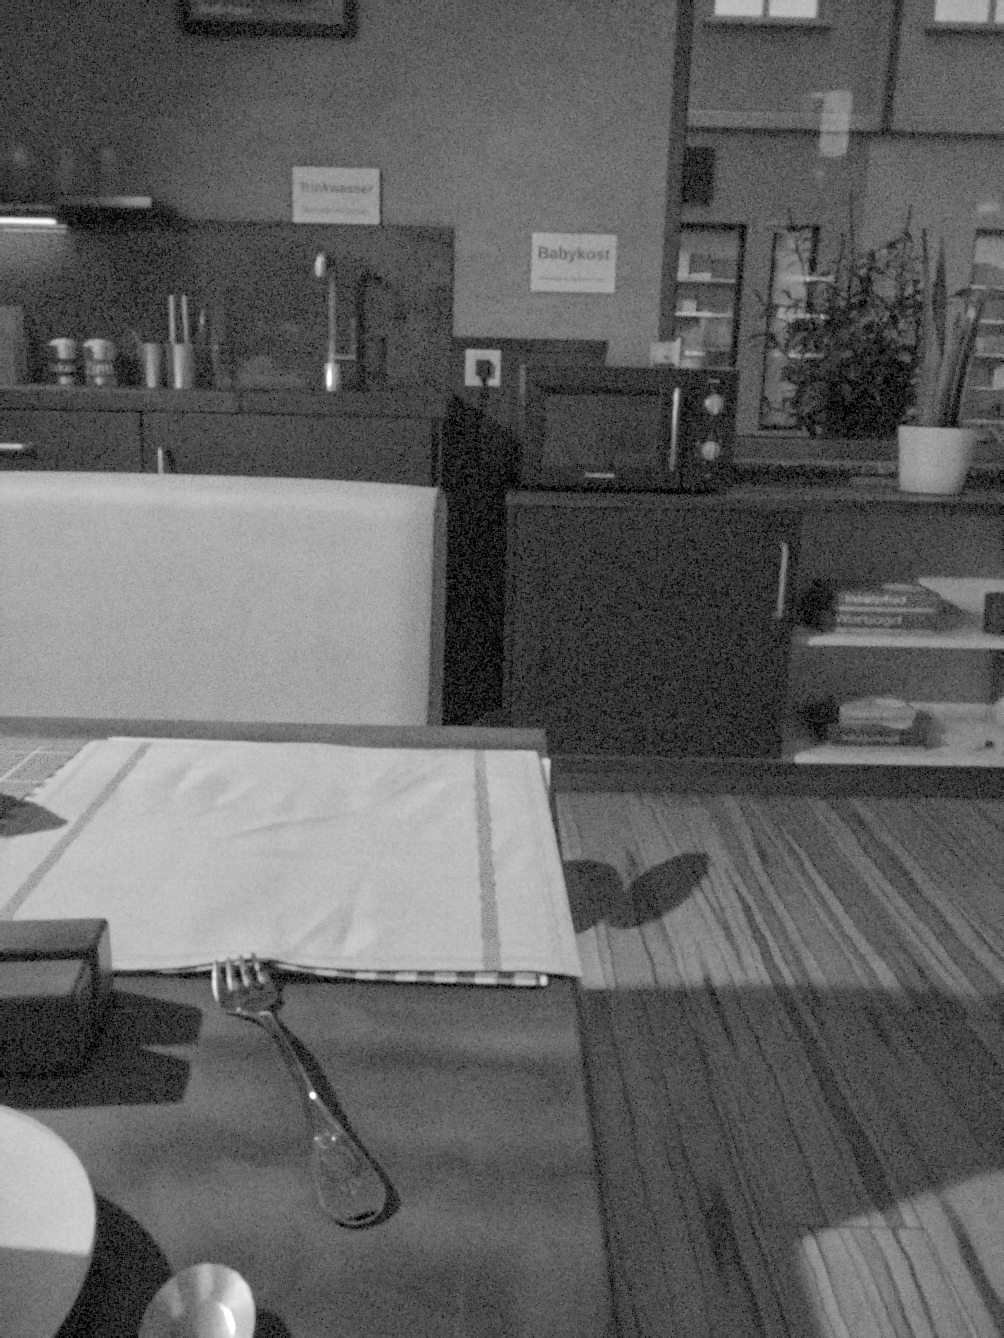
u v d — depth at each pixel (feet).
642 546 8.412
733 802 9.033
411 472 7.716
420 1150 1.140
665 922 7.021
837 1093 5.376
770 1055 5.666
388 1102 1.214
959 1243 4.456
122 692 3.883
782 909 7.229
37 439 7.645
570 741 8.785
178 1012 1.373
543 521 8.361
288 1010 1.383
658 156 8.894
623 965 6.497
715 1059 5.622
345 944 1.522
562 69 8.735
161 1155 1.124
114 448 7.663
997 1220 4.583
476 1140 1.157
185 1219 1.041
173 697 3.876
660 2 8.625
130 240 8.988
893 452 9.997
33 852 1.762
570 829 8.421
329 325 8.755
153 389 7.919
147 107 8.783
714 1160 4.896
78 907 1.586
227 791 2.033
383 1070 1.269
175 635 3.864
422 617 3.739
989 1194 4.729
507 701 8.766
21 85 8.738
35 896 1.617
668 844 8.193
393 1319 0.937
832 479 9.525
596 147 8.875
